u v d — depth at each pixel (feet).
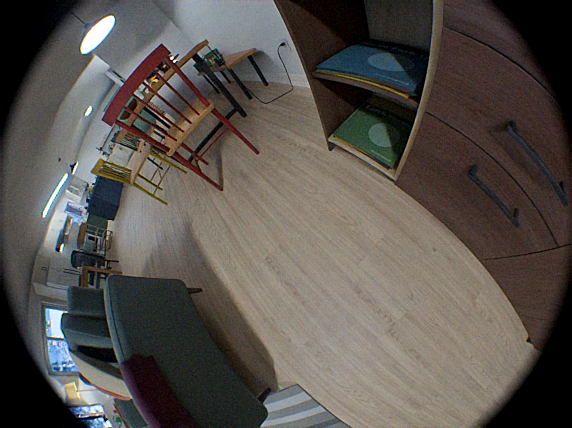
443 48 0.272
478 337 0.683
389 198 2.024
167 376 0.819
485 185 0.526
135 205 6.402
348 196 2.286
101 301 1.021
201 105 2.292
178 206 4.055
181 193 4.200
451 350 0.863
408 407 0.684
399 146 1.756
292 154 2.955
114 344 0.682
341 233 2.161
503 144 0.300
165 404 0.480
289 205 2.627
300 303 2.046
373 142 1.929
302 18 0.801
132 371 0.550
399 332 1.373
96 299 0.963
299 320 1.960
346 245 2.080
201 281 2.861
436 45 0.306
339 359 1.533
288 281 2.225
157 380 0.676
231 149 3.808
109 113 1.012
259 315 2.197
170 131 2.623
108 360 0.755
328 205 2.368
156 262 3.818
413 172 1.303
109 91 7.914
